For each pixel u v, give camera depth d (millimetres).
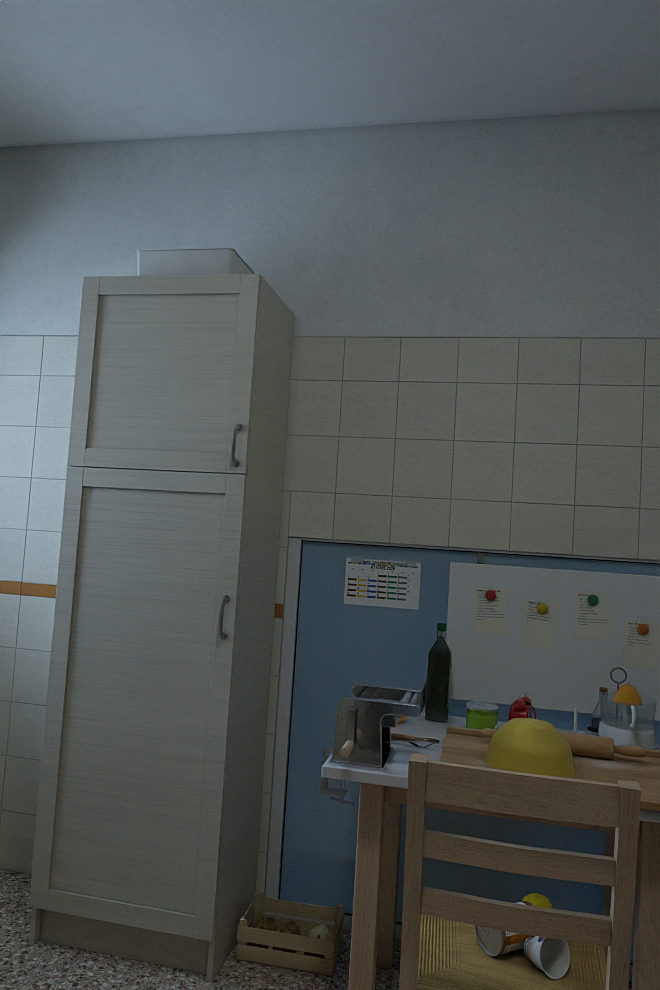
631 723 2074
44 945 2297
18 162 3008
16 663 2827
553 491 2458
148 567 2297
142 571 2301
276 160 2768
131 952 2256
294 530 2636
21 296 2956
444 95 2490
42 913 2327
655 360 2422
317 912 2441
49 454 2867
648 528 2386
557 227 2529
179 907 2192
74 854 2275
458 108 2559
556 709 2399
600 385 2455
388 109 2591
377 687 2014
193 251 2440
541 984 1465
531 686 2420
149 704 2261
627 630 2371
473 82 2410
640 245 2466
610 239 2488
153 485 2307
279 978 2204
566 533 2439
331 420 2639
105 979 2146
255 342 2283
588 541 2422
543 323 2513
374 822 1873
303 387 2670
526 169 2567
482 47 2238
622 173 2497
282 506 2652
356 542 2593
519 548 2467
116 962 2232
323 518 2617
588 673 2387
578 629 2403
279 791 2581
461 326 2572
